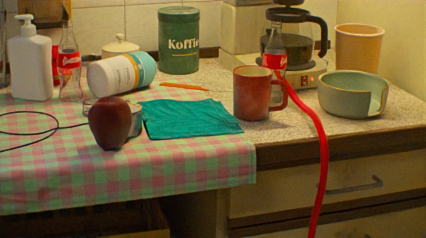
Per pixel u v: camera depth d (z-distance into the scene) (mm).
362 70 1508
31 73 1393
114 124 1141
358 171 1325
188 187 1179
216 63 1710
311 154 1250
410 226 1424
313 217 1267
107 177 1126
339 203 1337
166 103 1391
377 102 1407
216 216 1280
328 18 1841
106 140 1155
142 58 1474
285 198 1292
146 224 1554
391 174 1355
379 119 1346
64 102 1412
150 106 1376
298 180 1286
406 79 1550
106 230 1606
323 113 1375
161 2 1679
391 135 1294
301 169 1280
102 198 1135
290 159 1239
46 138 1222
